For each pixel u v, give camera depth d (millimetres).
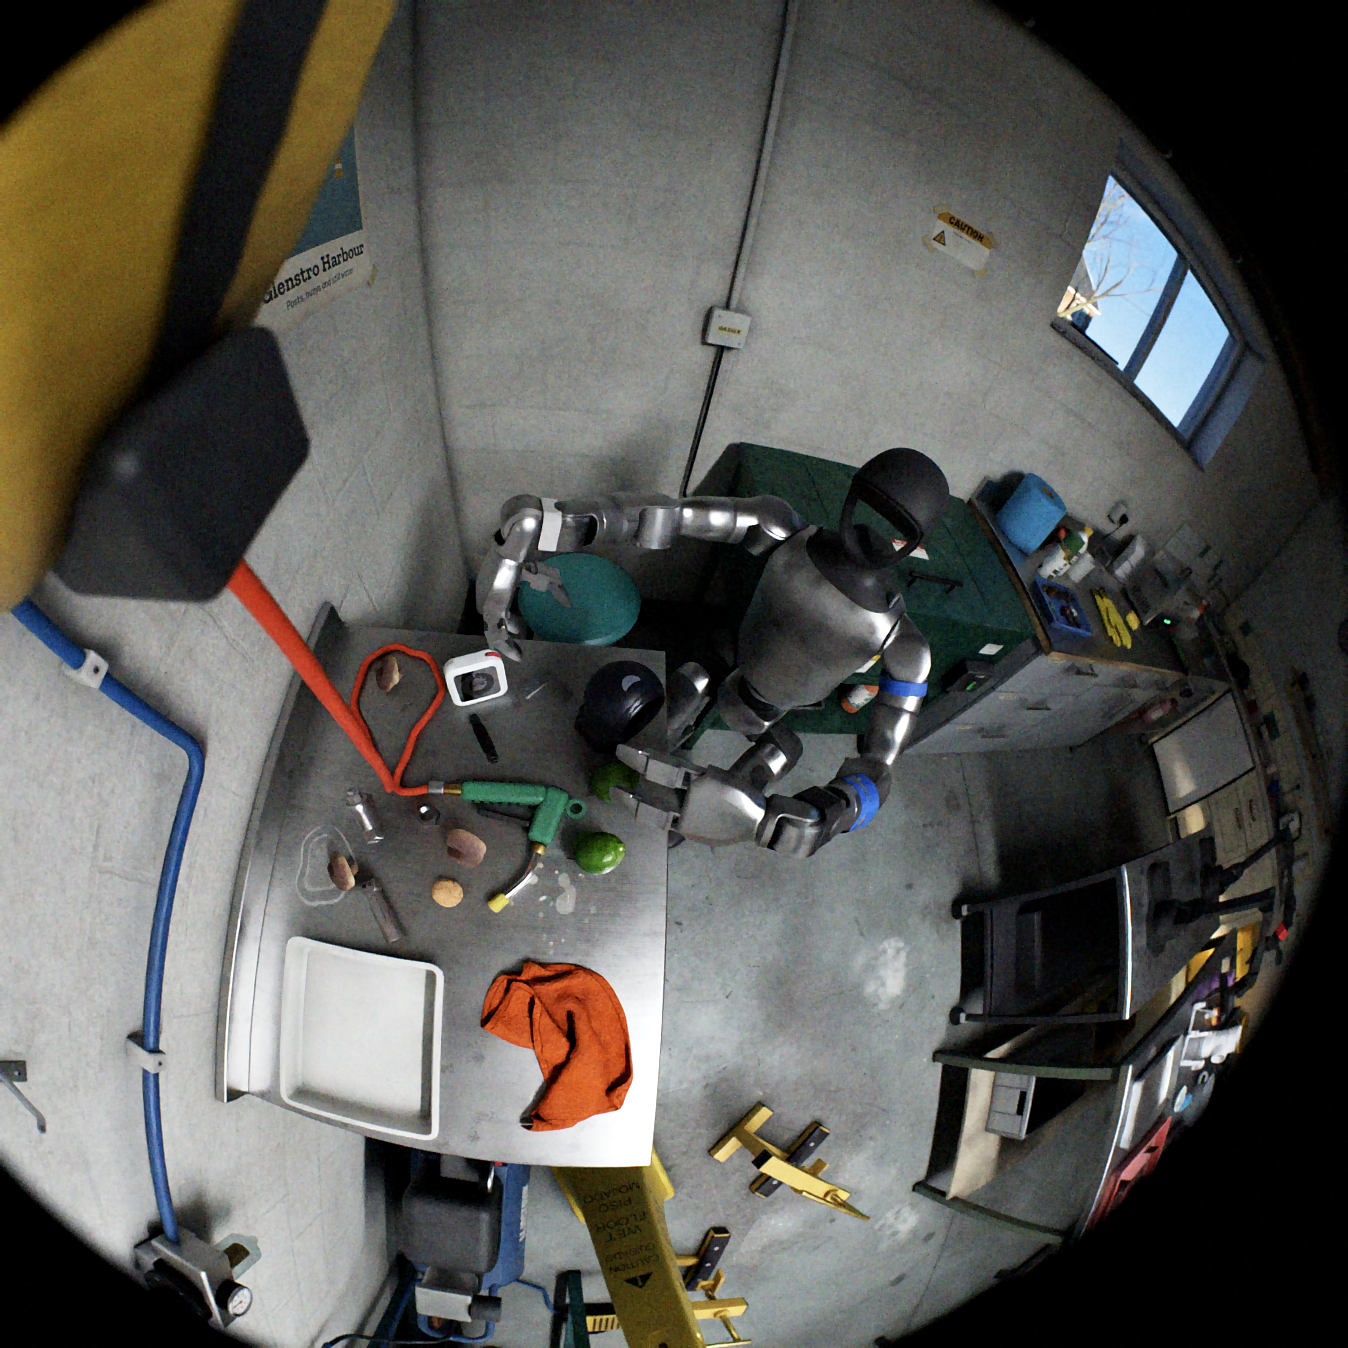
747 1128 849
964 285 648
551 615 1126
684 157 573
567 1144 353
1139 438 732
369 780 606
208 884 398
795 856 416
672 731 1081
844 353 902
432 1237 345
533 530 514
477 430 1207
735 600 1153
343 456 690
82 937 196
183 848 332
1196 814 1055
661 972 493
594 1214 546
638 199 667
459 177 623
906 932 1230
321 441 611
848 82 332
